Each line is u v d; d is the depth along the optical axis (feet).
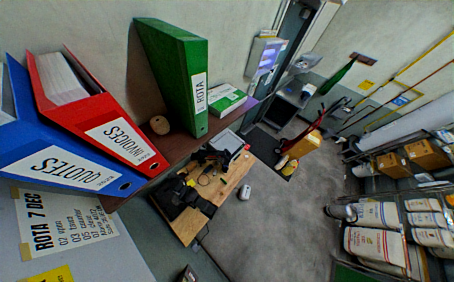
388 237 3.822
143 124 1.666
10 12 0.524
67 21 0.703
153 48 0.969
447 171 4.270
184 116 1.461
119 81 1.152
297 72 6.346
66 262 0.789
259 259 4.487
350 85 7.350
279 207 5.822
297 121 10.705
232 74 2.600
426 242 3.063
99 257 1.022
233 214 5.311
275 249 4.759
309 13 3.666
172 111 1.686
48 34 0.678
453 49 4.232
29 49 0.655
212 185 3.676
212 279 2.846
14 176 0.413
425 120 5.119
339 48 6.716
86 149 0.611
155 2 0.970
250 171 6.790
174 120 1.812
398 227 3.856
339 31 6.313
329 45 6.926
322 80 8.200
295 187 6.632
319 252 4.913
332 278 4.340
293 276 4.318
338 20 6.092
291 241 5.016
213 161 4.194
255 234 4.975
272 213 5.599
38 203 0.897
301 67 5.945
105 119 0.555
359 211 5.221
